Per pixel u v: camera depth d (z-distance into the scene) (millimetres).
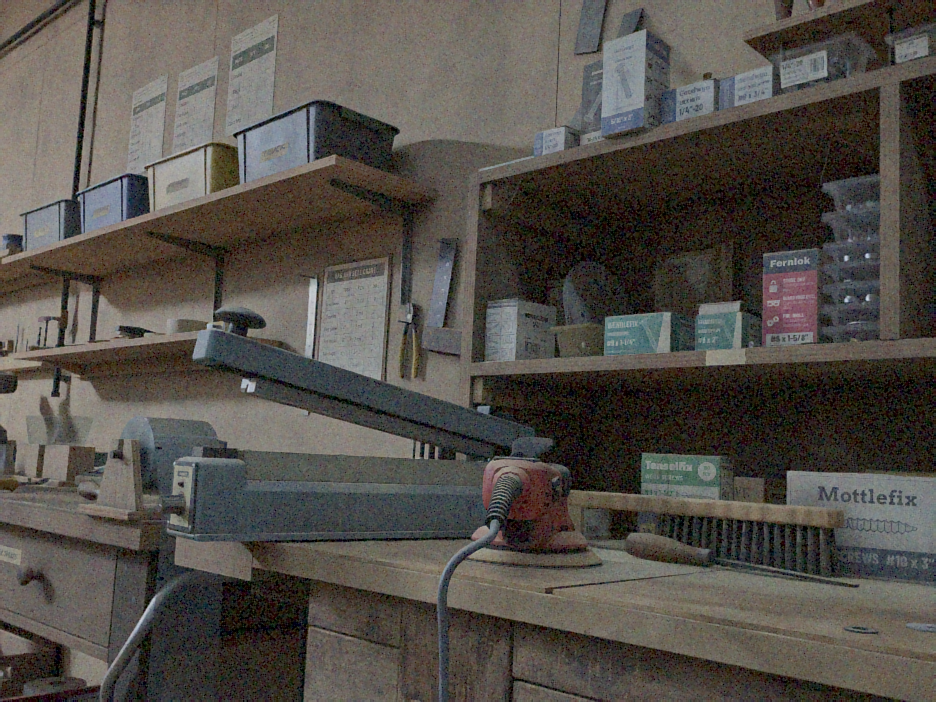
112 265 2671
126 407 2647
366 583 875
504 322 1304
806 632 583
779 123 1058
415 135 1896
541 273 1438
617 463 1449
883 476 923
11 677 2264
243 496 967
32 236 2666
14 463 2325
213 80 2506
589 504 1094
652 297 1439
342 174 1700
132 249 2440
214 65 2511
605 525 1265
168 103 2678
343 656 935
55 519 1370
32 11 3541
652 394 1419
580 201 1404
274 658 2027
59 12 3347
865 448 1189
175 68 2671
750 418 1303
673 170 1240
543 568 863
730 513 966
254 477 989
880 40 1234
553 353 1347
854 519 932
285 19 2291
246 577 1013
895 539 911
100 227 2365
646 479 1098
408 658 866
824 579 855
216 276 2359
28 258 2630
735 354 1026
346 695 925
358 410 1087
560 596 719
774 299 1068
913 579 899
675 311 1382
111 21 3021
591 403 1497
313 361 1046
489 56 1770
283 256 2181
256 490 977
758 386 1257
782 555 938
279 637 1478
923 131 984
